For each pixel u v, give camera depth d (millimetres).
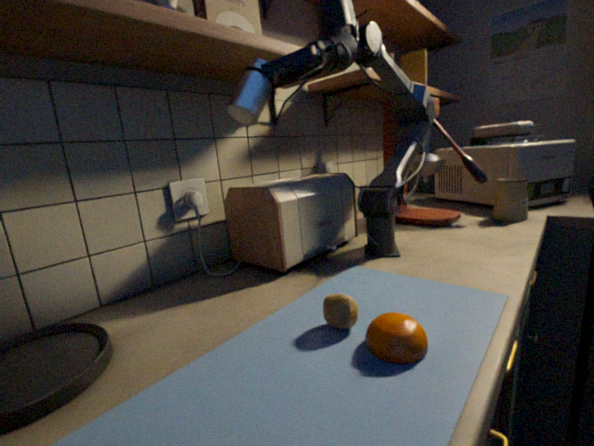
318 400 296
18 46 422
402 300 475
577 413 1025
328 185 717
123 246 580
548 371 987
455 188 1190
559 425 995
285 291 555
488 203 1061
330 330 413
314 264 678
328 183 722
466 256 638
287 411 286
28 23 363
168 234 644
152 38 448
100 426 286
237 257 708
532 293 974
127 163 574
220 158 726
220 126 720
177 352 400
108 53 486
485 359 332
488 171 1042
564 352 946
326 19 511
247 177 791
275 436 261
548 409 1008
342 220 756
